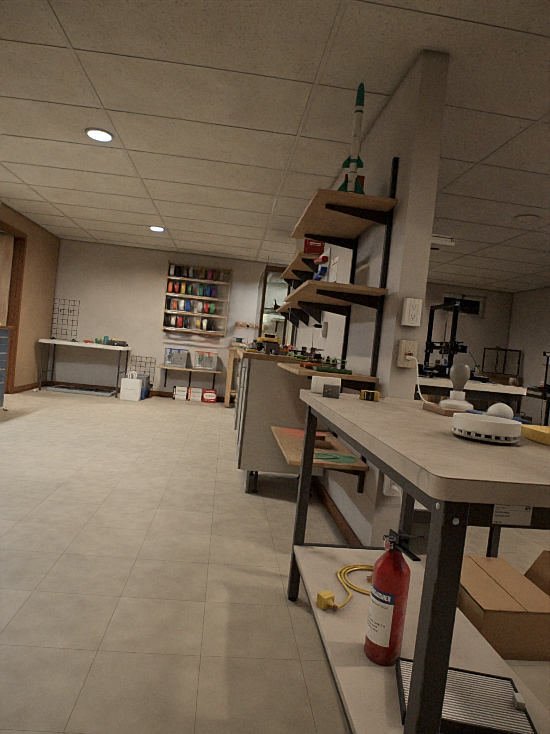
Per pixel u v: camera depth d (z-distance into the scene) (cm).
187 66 231.9
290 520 262.5
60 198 498.4
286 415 303.5
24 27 211.9
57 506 246.4
